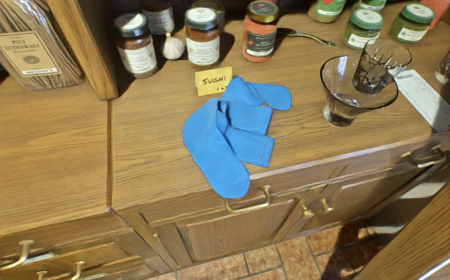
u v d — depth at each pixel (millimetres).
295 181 556
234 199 549
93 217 377
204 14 479
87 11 394
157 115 474
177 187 393
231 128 455
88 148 427
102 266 716
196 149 432
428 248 352
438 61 600
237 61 571
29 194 378
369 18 573
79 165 408
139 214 488
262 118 460
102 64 425
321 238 1230
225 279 1114
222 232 751
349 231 1254
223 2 668
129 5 615
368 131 471
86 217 371
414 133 472
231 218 663
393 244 415
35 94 492
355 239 1232
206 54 512
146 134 448
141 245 645
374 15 581
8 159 410
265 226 826
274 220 794
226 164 417
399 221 1097
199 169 413
